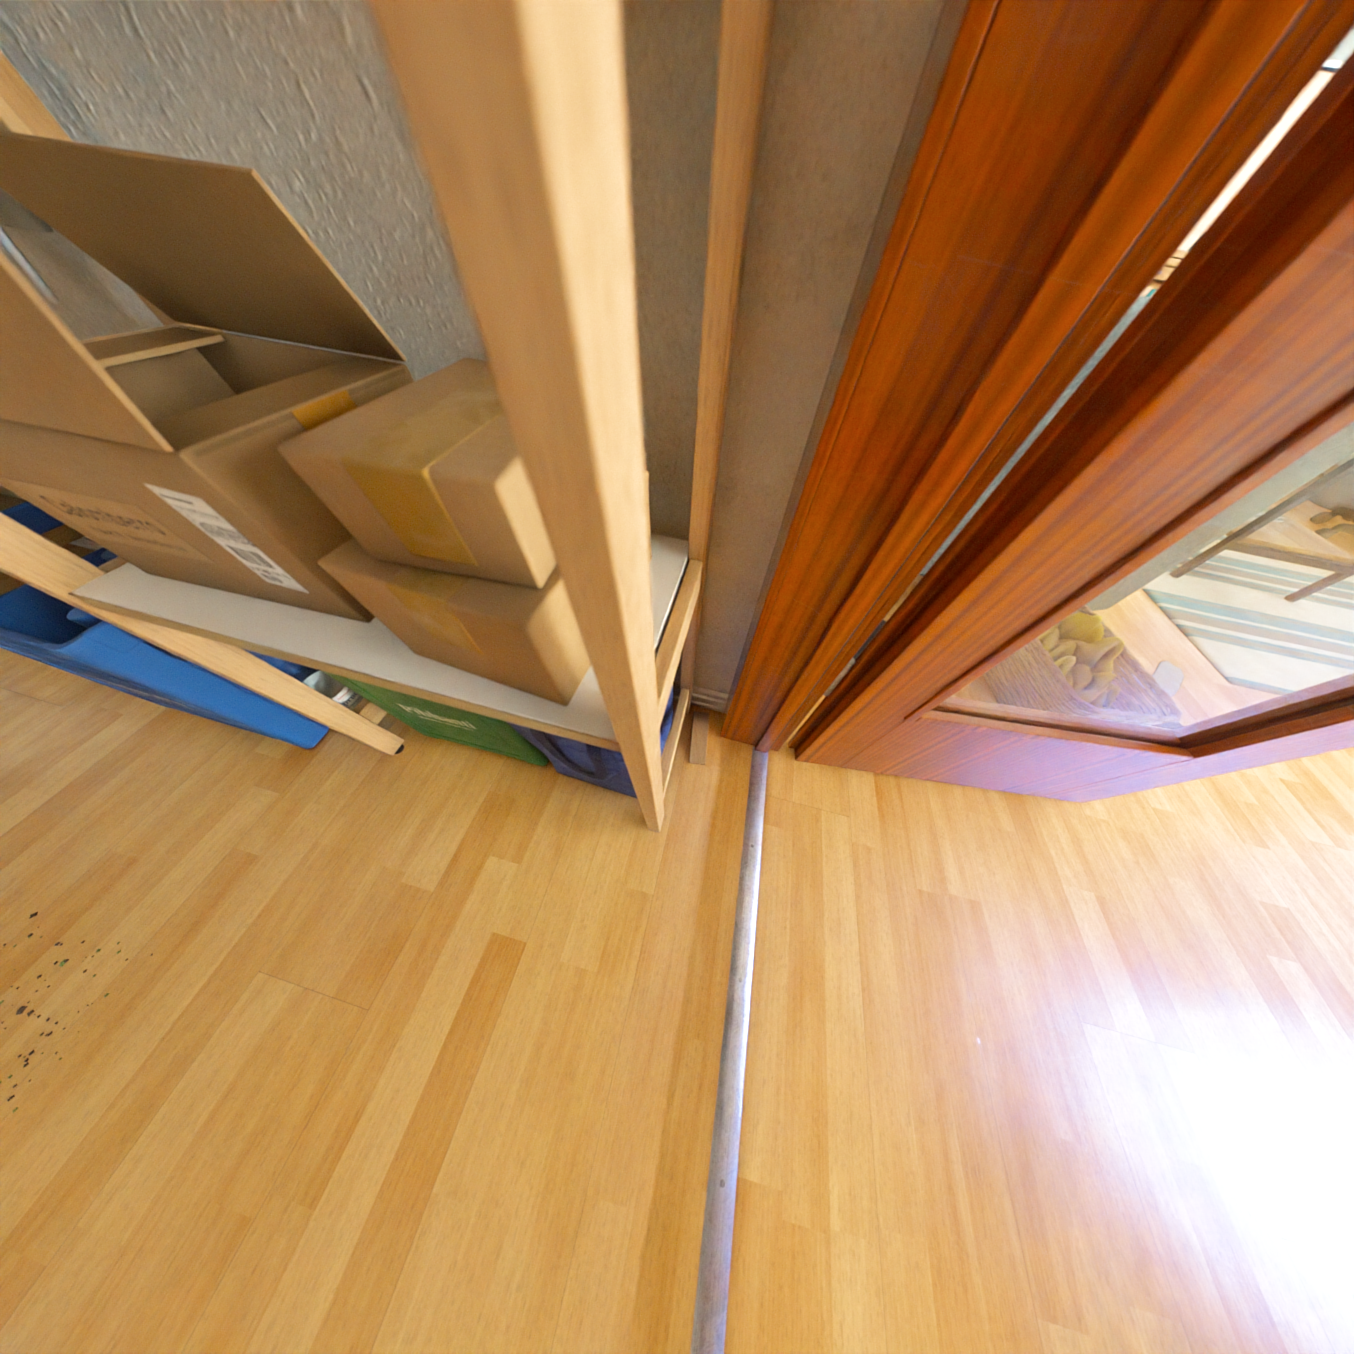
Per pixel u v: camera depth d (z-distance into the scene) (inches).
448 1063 15.70
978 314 6.65
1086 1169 15.63
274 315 9.78
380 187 9.02
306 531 8.72
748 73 5.67
